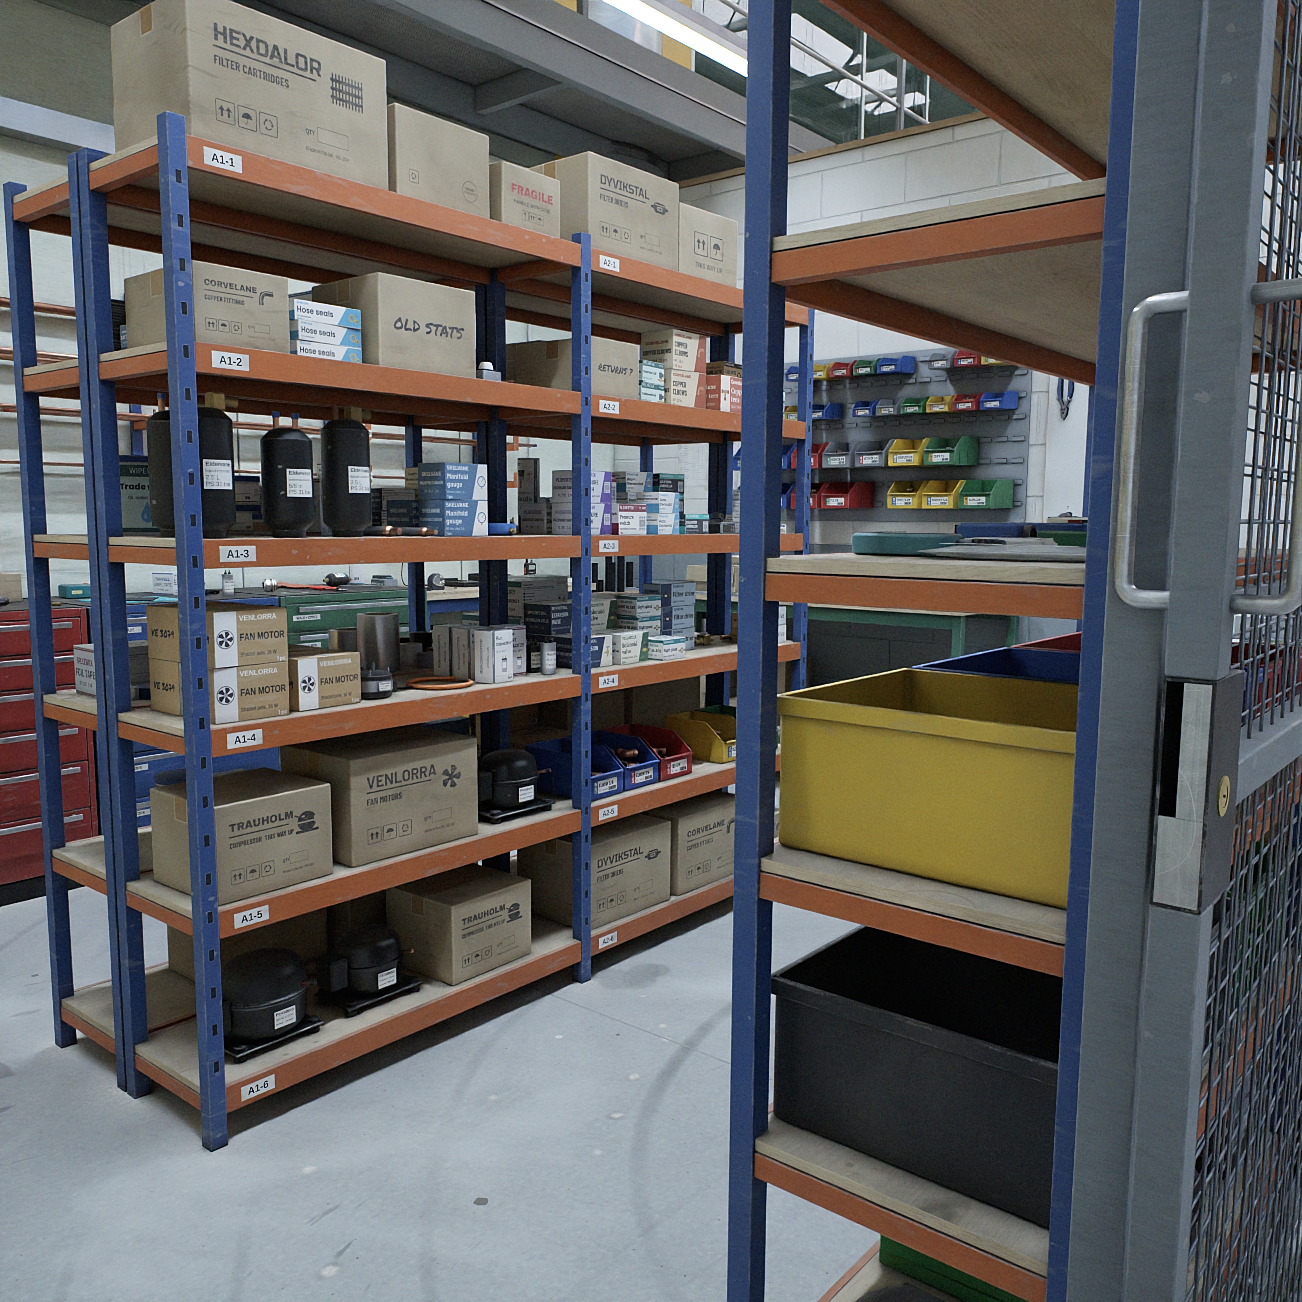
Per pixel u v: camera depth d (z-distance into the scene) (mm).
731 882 3539
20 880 3639
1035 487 4936
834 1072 1378
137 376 2173
